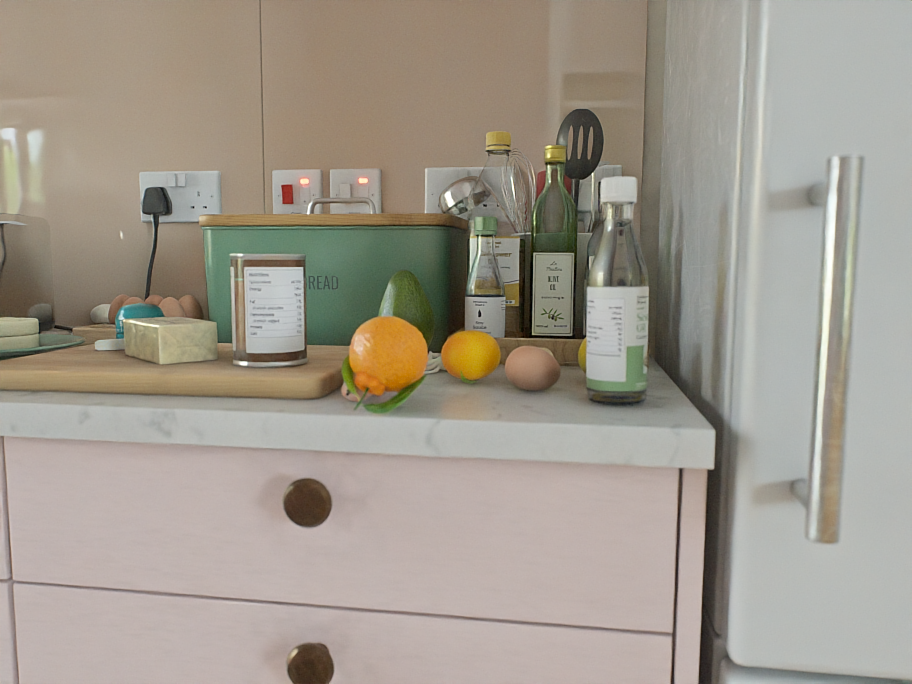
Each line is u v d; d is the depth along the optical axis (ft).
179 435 2.046
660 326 3.517
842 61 1.729
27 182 4.320
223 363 2.467
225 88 4.074
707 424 1.884
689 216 2.739
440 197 3.728
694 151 2.660
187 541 2.158
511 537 2.005
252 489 2.108
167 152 4.167
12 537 2.249
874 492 1.822
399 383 2.024
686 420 1.930
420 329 2.963
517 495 1.990
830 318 1.613
